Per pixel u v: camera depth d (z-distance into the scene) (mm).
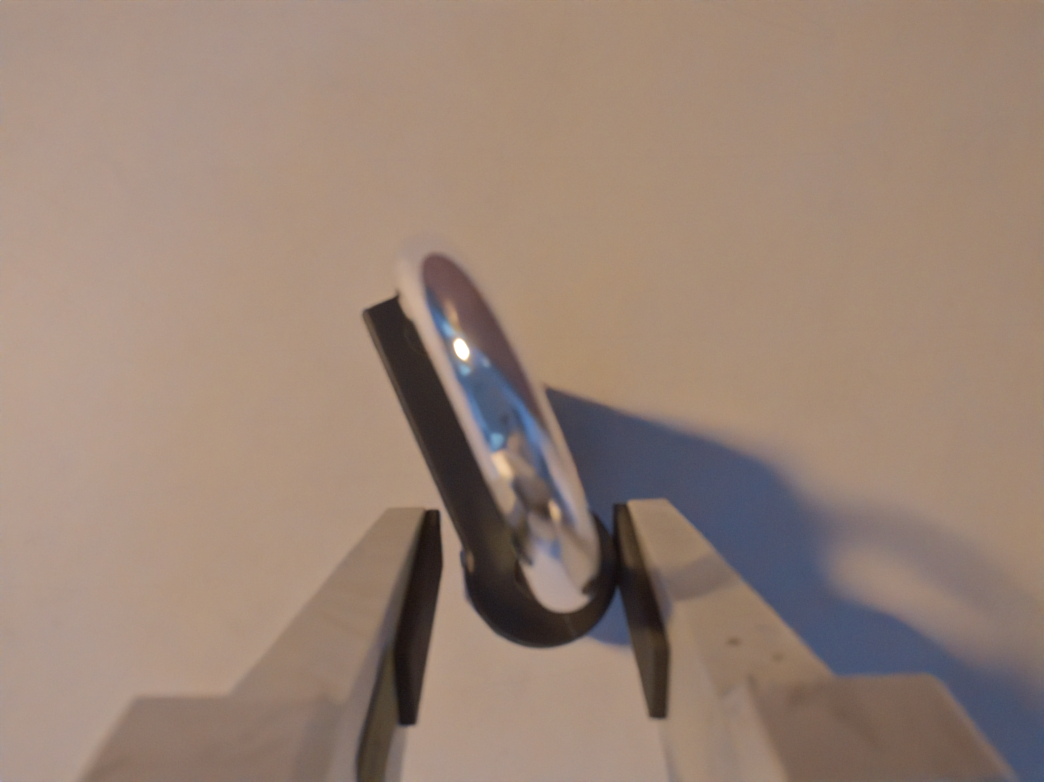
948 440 161
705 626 67
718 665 61
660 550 86
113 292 157
